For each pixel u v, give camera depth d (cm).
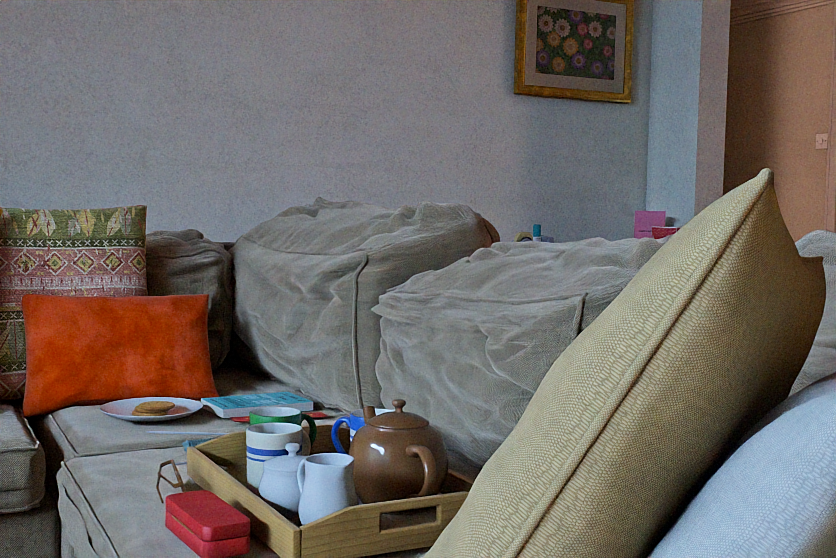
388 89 313.8
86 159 275.8
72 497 157.7
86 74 274.3
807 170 592.9
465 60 325.0
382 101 313.2
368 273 195.9
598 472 51.0
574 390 51.9
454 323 158.8
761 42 623.9
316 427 162.2
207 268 249.6
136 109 280.7
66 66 271.9
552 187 342.9
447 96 323.0
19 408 212.4
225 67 290.9
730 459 51.9
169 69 283.9
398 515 137.3
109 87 277.1
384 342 187.1
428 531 127.3
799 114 597.8
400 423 137.6
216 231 293.0
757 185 46.8
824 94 581.4
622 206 356.4
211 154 290.8
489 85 329.5
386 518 135.9
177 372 221.5
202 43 287.5
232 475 156.1
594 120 348.6
